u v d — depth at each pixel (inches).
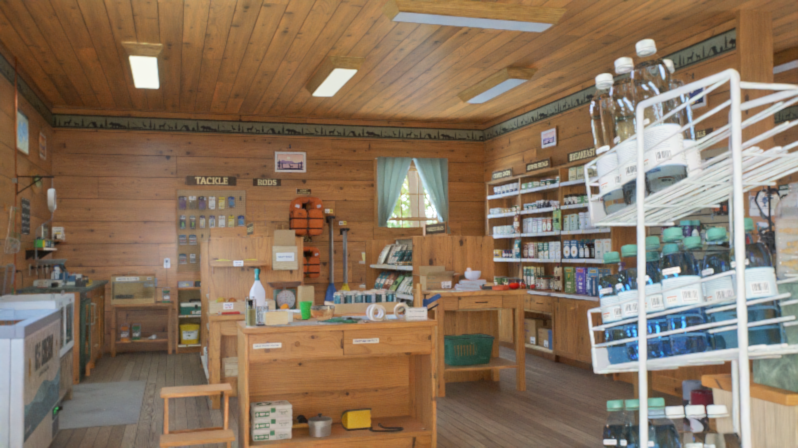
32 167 317.17
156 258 380.92
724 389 63.08
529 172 351.81
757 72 236.30
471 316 278.05
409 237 321.28
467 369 250.74
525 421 210.81
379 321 172.27
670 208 58.24
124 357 355.66
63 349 231.01
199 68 299.52
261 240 257.57
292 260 258.20
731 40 242.46
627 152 57.44
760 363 59.01
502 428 202.81
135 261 378.08
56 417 190.19
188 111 387.35
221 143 392.13
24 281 295.77
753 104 54.60
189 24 242.49
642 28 253.57
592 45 273.40
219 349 234.07
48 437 178.17
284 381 181.14
